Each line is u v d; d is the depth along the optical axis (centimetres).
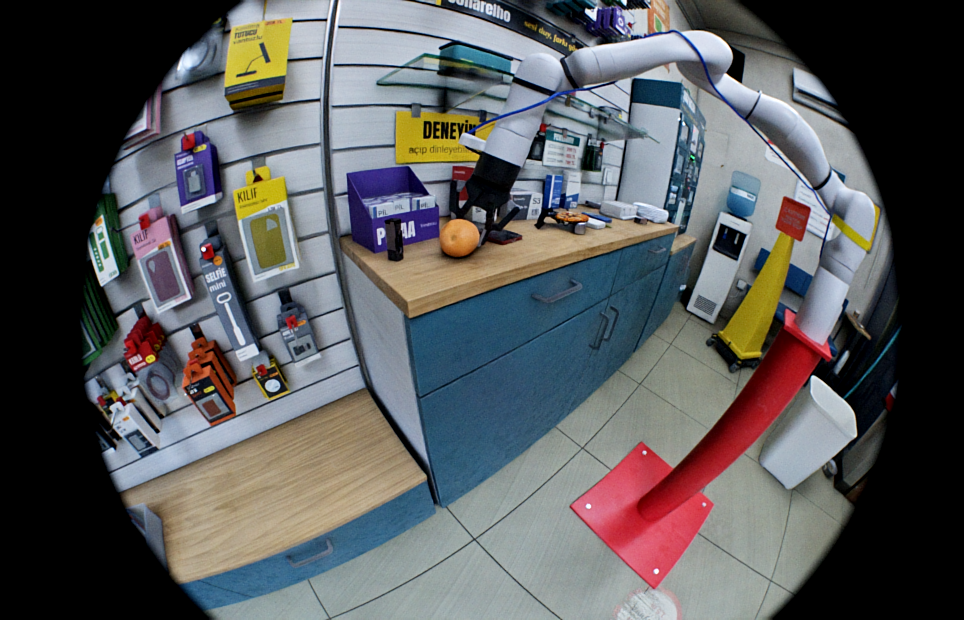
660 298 143.6
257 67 20.4
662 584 58.3
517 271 47.3
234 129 29.7
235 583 30.3
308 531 43.6
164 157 21.1
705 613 42.3
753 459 96.4
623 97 95.5
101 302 17.5
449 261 47.2
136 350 23.7
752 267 185.1
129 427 21.3
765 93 104.8
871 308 85.1
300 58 29.9
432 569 68.0
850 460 57.5
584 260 62.3
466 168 61.7
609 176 114.2
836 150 74.5
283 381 57.0
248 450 56.2
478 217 68.2
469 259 48.4
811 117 80.4
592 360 102.1
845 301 107.3
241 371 52.3
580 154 96.7
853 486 48.9
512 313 53.2
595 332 89.6
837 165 80.2
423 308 37.9
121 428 19.4
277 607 40.9
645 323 145.5
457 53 37.5
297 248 44.6
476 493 94.2
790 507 66.1
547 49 61.4
